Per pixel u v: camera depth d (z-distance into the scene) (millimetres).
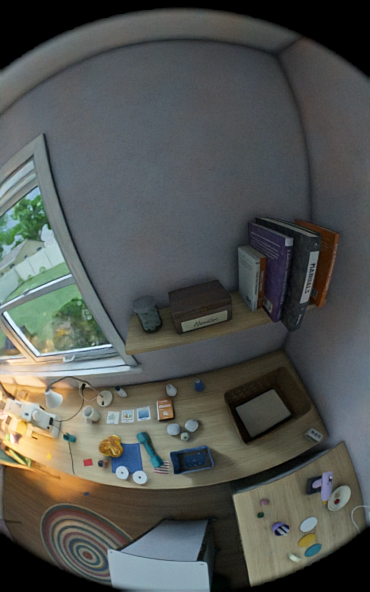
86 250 505
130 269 570
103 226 471
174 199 454
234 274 629
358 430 264
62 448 610
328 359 543
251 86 195
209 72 169
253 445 571
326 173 318
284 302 448
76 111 212
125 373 908
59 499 518
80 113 222
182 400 873
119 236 499
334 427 421
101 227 471
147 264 568
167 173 404
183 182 425
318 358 619
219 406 799
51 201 372
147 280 603
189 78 191
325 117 156
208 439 657
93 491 723
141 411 845
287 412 633
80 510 484
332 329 515
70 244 468
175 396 902
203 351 876
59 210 395
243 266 543
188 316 503
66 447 621
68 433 669
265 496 288
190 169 402
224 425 702
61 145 277
